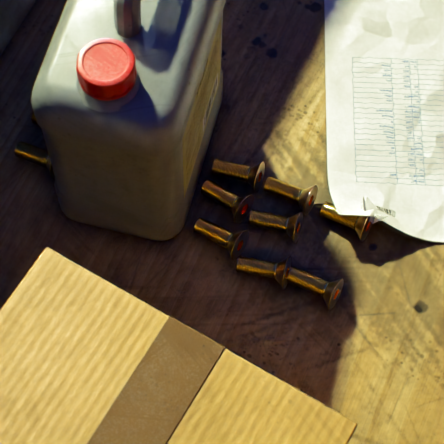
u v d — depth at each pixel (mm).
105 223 962
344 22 1092
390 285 967
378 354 939
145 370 719
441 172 1019
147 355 724
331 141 1030
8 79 1052
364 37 1084
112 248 976
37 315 735
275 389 717
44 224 985
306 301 958
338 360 935
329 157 1022
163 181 868
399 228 975
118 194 903
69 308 738
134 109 791
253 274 969
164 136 800
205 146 992
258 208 998
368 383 927
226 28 1086
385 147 1029
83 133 813
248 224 990
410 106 1050
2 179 1004
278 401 713
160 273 966
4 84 1049
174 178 876
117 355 724
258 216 976
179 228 965
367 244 984
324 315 953
